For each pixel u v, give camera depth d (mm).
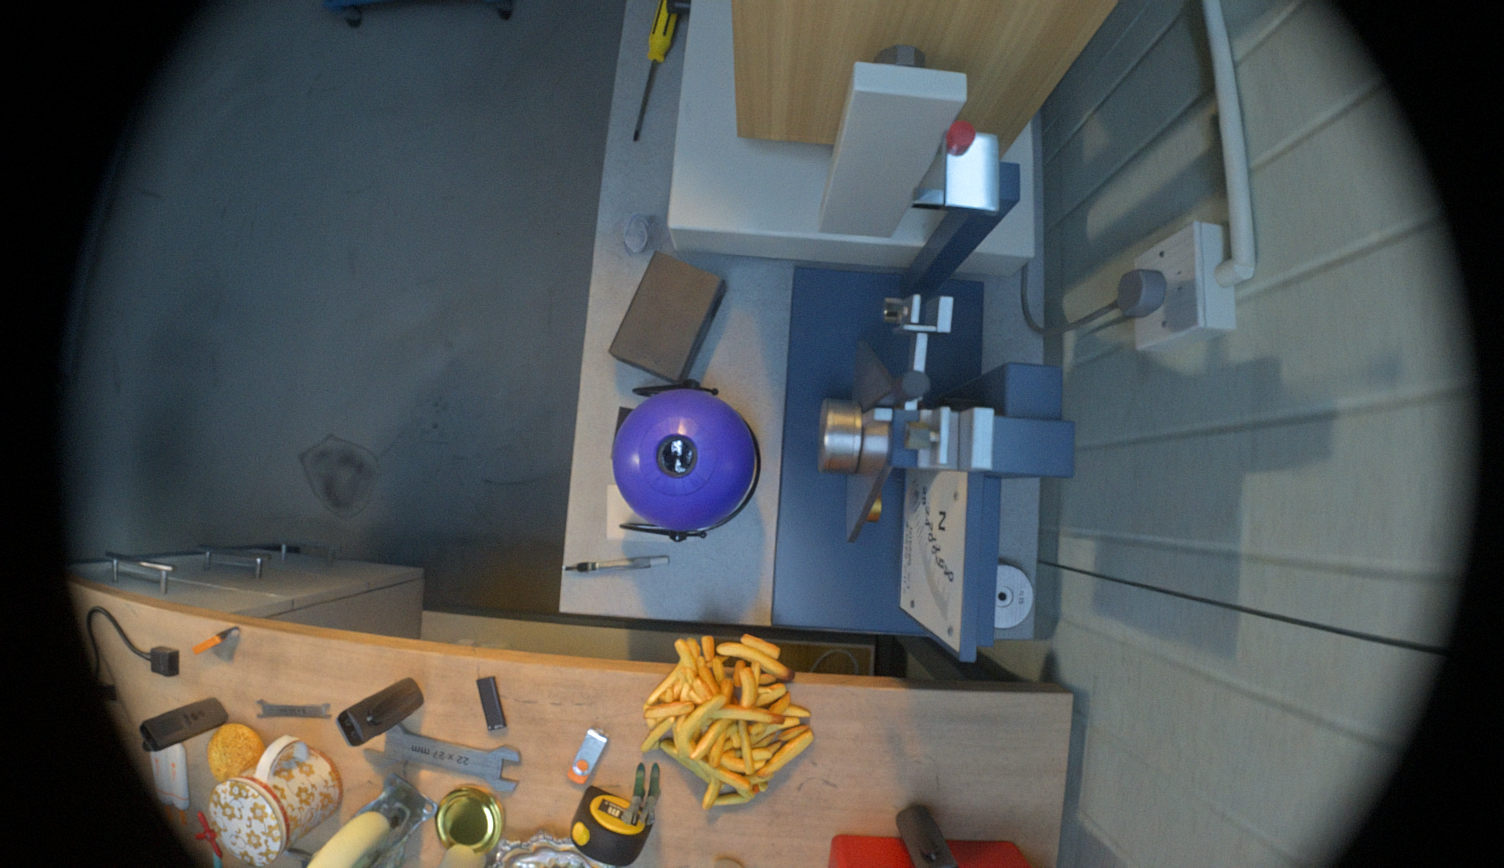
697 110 663
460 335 1476
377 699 521
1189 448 489
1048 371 379
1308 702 341
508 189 1512
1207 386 471
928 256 581
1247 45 416
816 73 475
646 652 1256
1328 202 350
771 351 727
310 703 582
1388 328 306
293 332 1468
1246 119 425
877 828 584
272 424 1445
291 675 584
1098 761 573
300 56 1539
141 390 1444
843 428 549
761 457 715
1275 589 384
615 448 588
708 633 1262
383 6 1556
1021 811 588
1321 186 355
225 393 1449
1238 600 418
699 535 635
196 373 1452
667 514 570
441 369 1468
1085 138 686
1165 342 492
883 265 717
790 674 585
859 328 691
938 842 517
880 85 410
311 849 567
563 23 1558
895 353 689
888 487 675
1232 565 428
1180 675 472
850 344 689
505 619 1256
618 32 1559
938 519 469
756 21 421
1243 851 369
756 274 735
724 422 579
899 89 410
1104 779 558
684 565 702
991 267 697
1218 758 414
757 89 501
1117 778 538
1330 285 351
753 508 710
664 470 559
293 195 1501
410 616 1213
